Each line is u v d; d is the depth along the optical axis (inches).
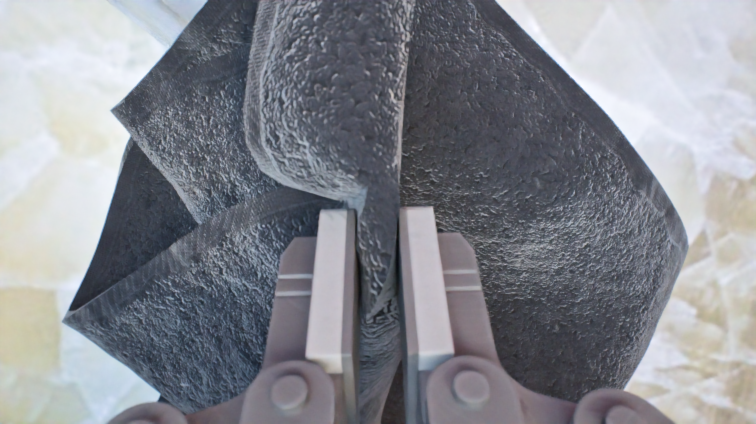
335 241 3.98
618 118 9.28
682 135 9.44
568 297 8.04
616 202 7.14
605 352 8.27
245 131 4.42
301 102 3.97
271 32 4.25
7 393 8.56
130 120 6.72
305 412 2.91
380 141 3.94
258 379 3.07
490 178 6.85
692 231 9.66
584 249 7.47
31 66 8.11
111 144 8.36
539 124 6.69
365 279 4.23
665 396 9.94
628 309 8.10
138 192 8.08
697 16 9.25
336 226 4.11
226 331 6.05
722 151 9.56
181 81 6.26
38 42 8.09
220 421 3.10
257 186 6.32
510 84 6.69
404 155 6.90
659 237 7.83
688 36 9.27
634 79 9.24
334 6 3.95
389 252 4.01
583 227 7.19
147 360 6.91
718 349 9.96
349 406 3.54
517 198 6.90
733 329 9.96
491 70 6.66
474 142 6.71
